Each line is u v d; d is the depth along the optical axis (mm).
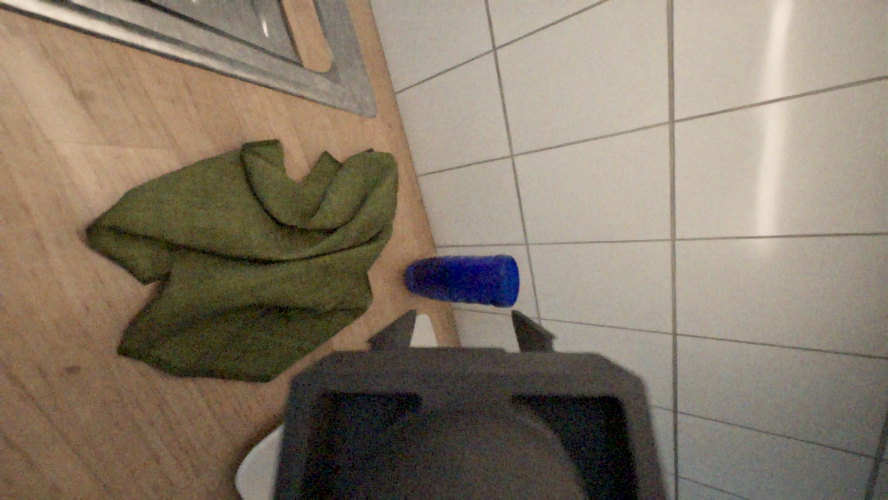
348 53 273
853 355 218
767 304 233
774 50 184
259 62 194
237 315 163
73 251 118
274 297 162
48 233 113
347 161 253
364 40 300
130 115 137
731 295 243
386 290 295
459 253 377
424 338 322
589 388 66
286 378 193
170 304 130
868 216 189
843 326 215
